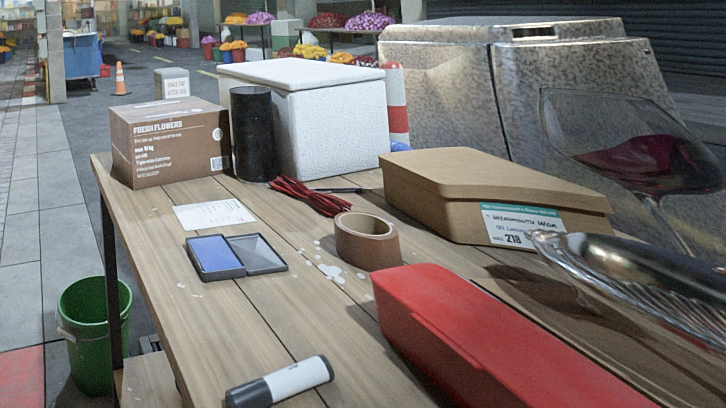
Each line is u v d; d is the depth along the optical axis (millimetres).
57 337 1697
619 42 2334
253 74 1162
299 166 1000
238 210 895
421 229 776
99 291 1656
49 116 5496
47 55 6206
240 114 1030
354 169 1028
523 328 516
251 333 559
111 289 1272
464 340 484
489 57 2245
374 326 568
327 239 759
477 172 781
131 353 1588
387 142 1049
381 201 880
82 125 4913
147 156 1050
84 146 4135
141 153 1046
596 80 2261
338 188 934
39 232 2579
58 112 5677
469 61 2298
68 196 3034
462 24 2367
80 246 2368
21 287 2040
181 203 951
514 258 728
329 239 758
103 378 1423
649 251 577
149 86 7014
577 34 2314
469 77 2304
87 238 2447
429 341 502
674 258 571
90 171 3474
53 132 4725
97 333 1406
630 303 571
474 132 2309
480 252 729
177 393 1179
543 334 516
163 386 1201
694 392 597
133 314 1795
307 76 1061
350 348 536
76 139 4387
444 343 480
